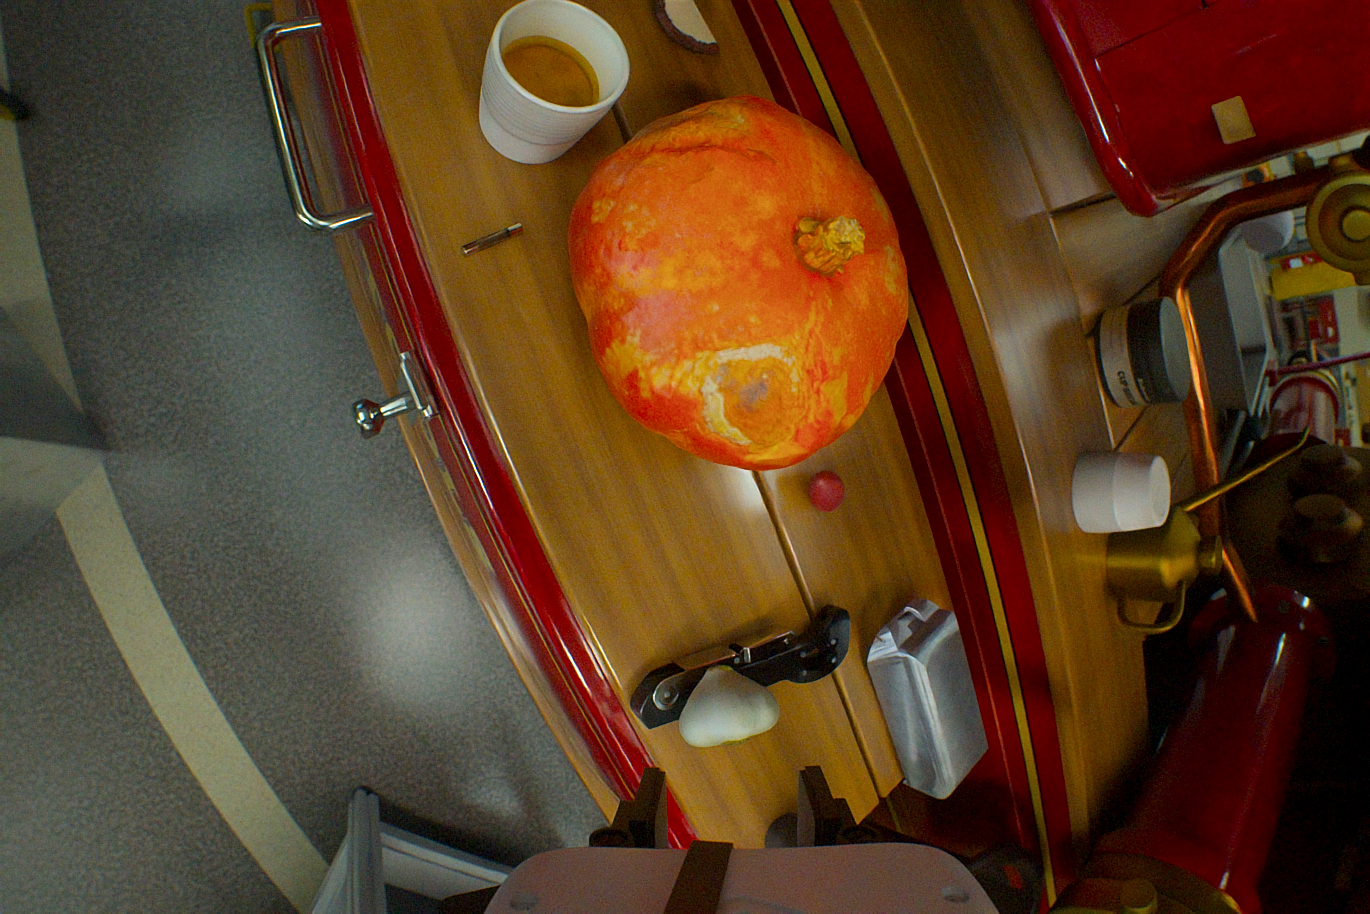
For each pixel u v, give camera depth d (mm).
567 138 249
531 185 275
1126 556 421
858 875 99
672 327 218
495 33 205
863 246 233
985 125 384
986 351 362
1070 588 398
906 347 428
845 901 90
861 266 255
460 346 255
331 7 229
